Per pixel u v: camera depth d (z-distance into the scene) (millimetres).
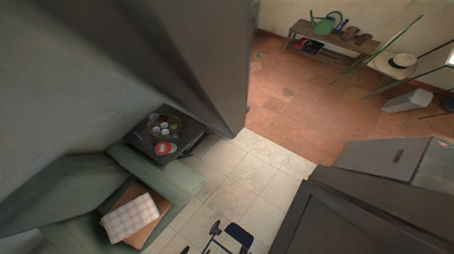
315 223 911
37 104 578
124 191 1012
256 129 1580
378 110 1600
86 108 736
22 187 698
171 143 952
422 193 575
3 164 630
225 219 1274
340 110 1622
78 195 770
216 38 215
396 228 530
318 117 1601
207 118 435
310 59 1923
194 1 149
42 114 613
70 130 751
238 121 965
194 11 156
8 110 527
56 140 732
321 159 1429
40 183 669
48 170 724
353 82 1754
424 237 483
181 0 138
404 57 1182
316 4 1456
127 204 840
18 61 467
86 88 673
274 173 1399
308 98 1699
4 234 622
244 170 1423
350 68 1659
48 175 714
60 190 689
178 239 1233
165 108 1117
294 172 1393
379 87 1711
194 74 218
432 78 1540
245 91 560
